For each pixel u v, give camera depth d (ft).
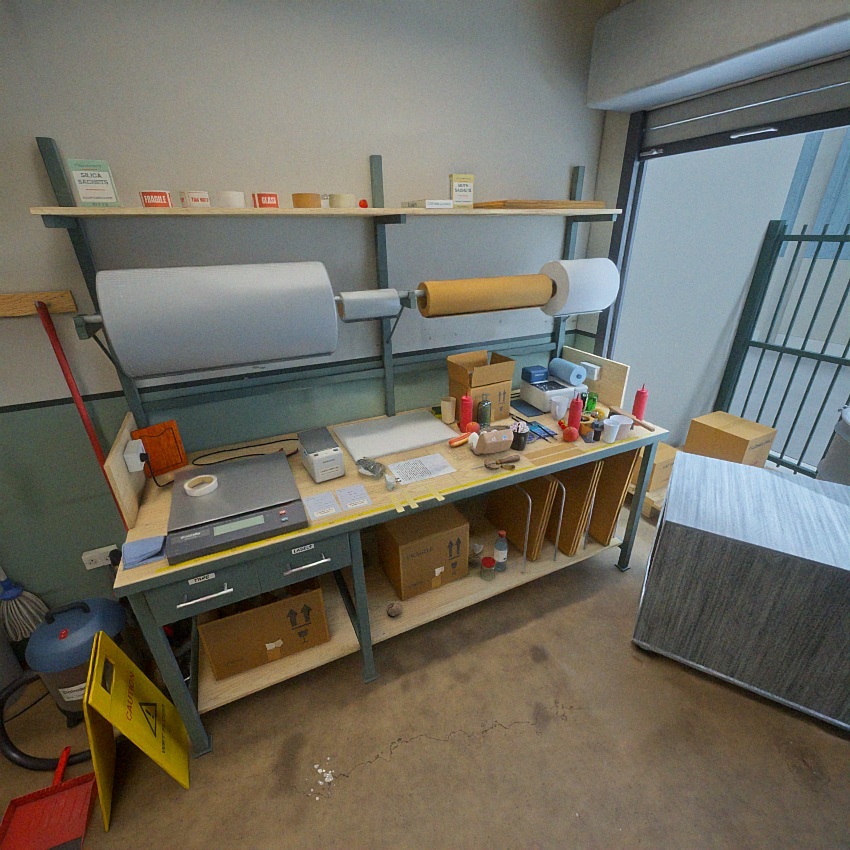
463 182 5.603
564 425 6.532
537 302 6.219
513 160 6.523
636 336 9.179
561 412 6.844
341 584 6.887
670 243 8.556
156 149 4.744
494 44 5.786
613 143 6.841
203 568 4.085
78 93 4.329
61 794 4.769
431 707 5.582
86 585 6.263
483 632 6.607
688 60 4.782
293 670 5.485
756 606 5.110
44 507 5.638
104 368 5.327
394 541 6.150
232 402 6.139
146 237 5.004
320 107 5.233
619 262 7.222
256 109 4.979
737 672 5.562
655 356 9.698
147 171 4.783
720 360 10.827
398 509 4.792
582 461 5.895
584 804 4.619
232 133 4.971
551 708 5.546
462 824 4.480
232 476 5.060
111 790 4.732
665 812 4.544
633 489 9.372
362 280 6.256
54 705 5.685
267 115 5.044
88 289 4.840
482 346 7.593
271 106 5.027
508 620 6.802
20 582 5.867
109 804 4.584
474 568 7.083
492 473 5.470
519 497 7.362
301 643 5.682
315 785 4.816
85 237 4.690
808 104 4.718
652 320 9.198
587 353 7.658
